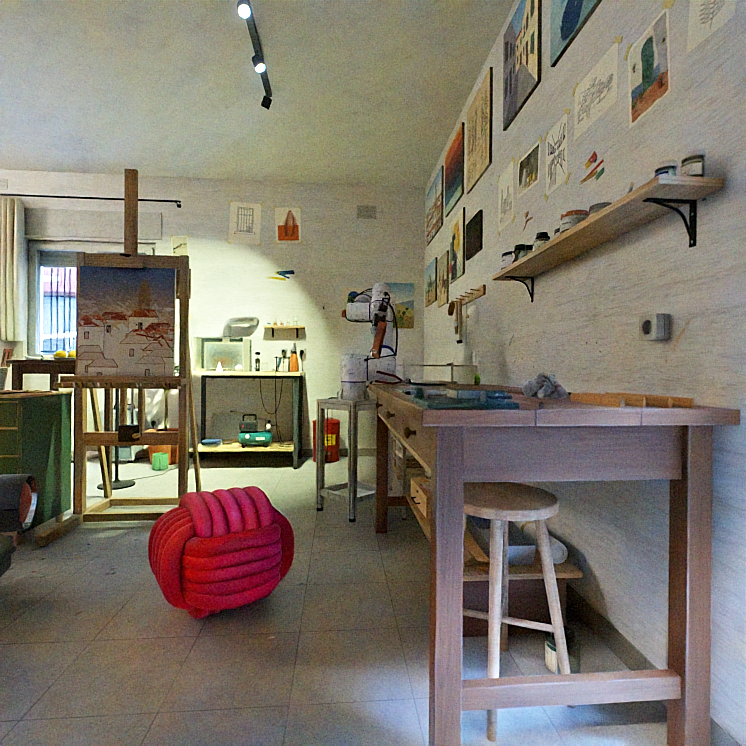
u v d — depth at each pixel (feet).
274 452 14.676
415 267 15.076
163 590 4.810
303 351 14.569
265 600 5.600
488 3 7.485
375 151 12.601
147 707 3.821
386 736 3.540
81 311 8.024
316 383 14.806
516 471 3.243
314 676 4.224
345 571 6.422
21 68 9.218
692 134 3.655
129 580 6.095
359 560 6.795
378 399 7.843
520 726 3.651
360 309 8.481
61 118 11.061
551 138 6.087
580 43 5.376
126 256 8.030
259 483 11.294
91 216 14.117
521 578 4.877
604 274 4.851
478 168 9.104
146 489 10.650
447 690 3.138
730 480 3.275
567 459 3.276
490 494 4.044
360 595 5.744
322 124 11.233
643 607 4.192
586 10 5.142
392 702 3.902
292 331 14.734
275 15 7.778
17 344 14.009
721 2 3.382
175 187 14.402
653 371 4.085
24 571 6.336
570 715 3.772
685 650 3.302
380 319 7.934
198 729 3.593
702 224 3.547
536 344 6.504
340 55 8.756
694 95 3.638
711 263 3.458
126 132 11.695
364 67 9.099
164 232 14.378
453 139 11.121
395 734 3.560
